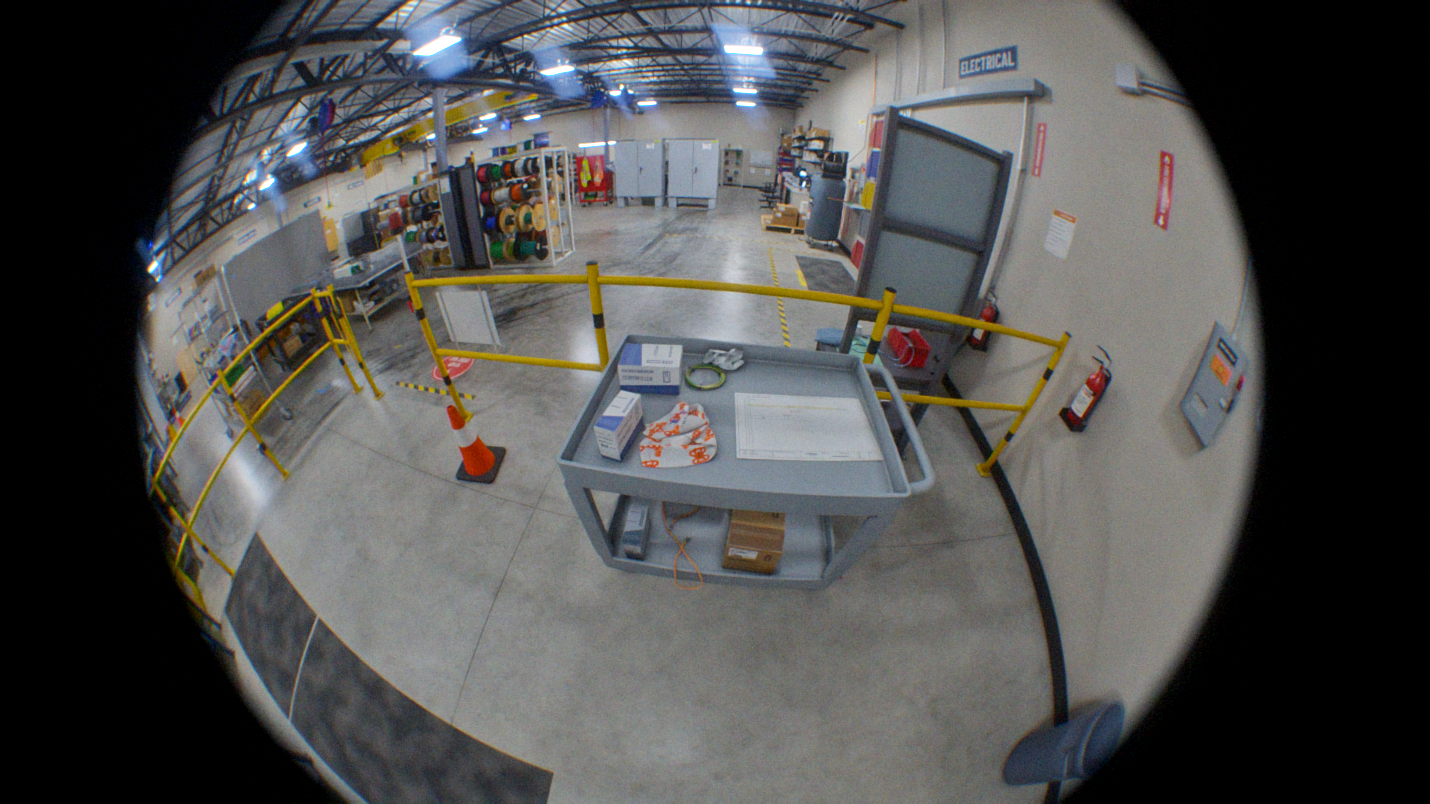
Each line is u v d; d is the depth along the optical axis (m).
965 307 1.280
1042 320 1.352
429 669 0.765
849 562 0.969
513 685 0.833
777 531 1.093
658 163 7.526
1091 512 0.809
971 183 0.978
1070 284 1.092
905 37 2.200
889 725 0.703
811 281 4.151
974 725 0.557
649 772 0.620
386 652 0.736
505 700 0.769
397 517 1.336
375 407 2.006
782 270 4.438
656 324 3.089
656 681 0.946
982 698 0.657
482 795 0.345
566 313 3.252
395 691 0.596
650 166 7.588
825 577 1.059
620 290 3.712
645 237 5.637
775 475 0.867
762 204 9.427
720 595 1.262
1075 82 0.514
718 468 0.883
